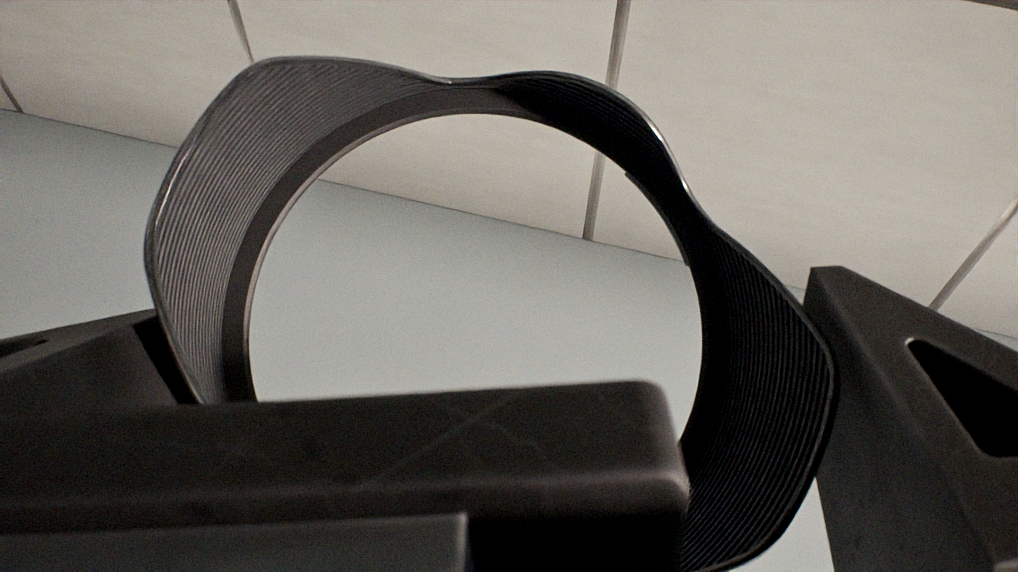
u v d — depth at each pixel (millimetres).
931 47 221
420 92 113
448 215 336
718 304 117
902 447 73
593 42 252
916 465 70
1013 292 287
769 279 101
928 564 69
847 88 239
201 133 77
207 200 88
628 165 118
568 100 115
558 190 312
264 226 109
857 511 85
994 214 261
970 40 216
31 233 322
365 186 344
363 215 335
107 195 337
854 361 83
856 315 86
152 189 340
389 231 329
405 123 114
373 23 270
